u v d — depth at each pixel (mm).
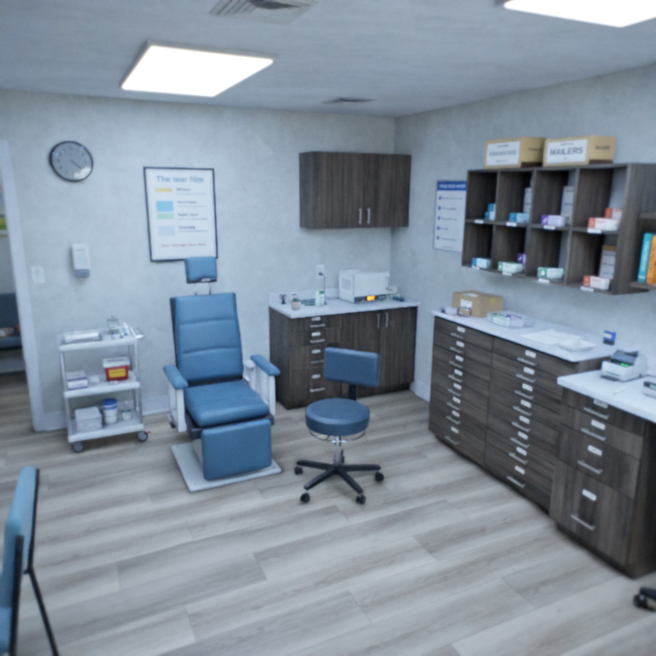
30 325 4162
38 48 2664
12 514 1740
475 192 3902
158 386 4687
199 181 4450
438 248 4663
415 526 3153
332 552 2925
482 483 3617
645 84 2954
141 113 4182
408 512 3287
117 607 2547
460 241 4399
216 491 3500
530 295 3804
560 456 2974
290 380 4641
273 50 2625
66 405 3868
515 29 2271
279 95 3900
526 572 2791
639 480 2594
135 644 2346
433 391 4104
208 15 2105
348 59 2796
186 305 3840
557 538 3063
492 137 3987
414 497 3446
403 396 5107
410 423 4523
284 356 4696
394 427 4445
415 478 3670
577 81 3319
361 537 3050
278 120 4627
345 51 2633
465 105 4210
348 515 3252
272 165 4688
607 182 3151
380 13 2063
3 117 3832
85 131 4053
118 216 4268
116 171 4195
